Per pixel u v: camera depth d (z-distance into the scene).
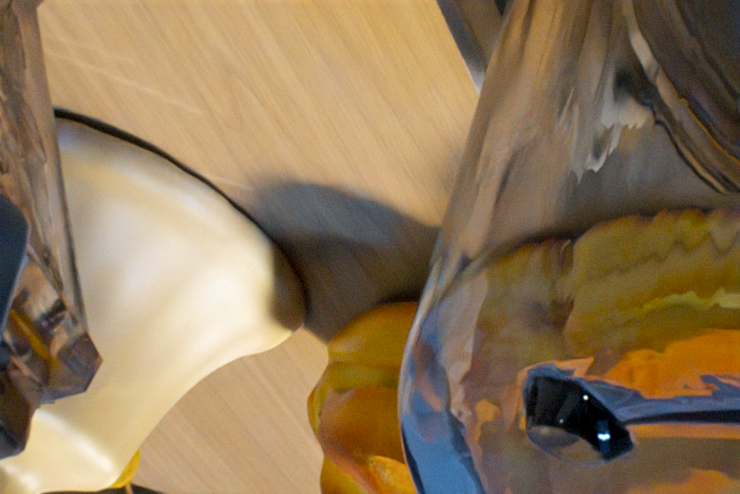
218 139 0.287
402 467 0.273
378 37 0.237
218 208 0.302
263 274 0.312
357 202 0.284
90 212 0.302
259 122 0.275
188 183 0.300
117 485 0.446
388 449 0.275
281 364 0.369
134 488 3.412
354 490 0.301
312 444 0.409
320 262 0.313
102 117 0.299
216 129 0.284
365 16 0.233
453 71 0.236
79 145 0.300
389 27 0.233
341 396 0.290
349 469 0.283
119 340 0.303
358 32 0.238
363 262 0.304
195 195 0.300
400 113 0.252
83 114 0.301
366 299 0.318
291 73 0.256
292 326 0.332
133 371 0.305
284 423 0.404
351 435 0.281
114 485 0.444
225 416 0.420
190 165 0.300
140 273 0.303
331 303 0.327
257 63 0.258
